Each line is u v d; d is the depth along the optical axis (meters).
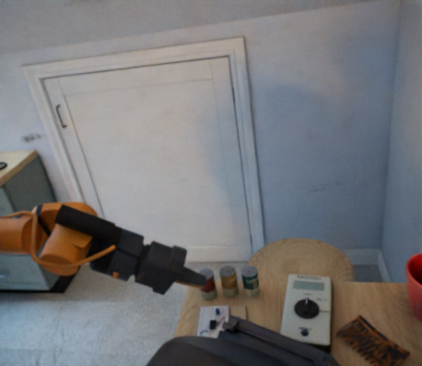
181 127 1.791
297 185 1.824
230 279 0.808
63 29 1.566
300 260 1.217
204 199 1.965
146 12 1.459
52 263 0.651
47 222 0.736
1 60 1.770
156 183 1.968
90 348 1.779
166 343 0.418
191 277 0.743
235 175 1.857
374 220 1.845
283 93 1.623
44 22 1.518
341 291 0.799
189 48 1.583
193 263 2.176
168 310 1.904
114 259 0.680
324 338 0.676
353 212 1.843
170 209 2.033
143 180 1.972
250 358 0.384
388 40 1.458
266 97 1.644
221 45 1.556
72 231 0.677
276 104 1.651
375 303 0.760
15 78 1.803
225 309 0.780
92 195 2.066
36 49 1.715
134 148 1.889
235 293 0.830
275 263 1.223
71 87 1.779
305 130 1.686
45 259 0.655
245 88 1.624
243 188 1.885
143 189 2.000
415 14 1.230
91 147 1.929
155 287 0.741
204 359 0.365
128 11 1.453
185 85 1.689
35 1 1.392
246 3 1.411
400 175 1.499
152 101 1.753
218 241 2.082
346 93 1.579
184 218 2.046
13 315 2.040
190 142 1.821
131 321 1.880
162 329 1.809
